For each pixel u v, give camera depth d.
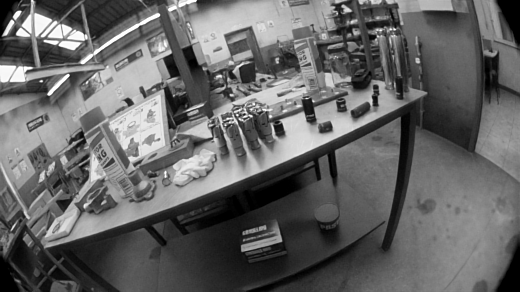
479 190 0.683
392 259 0.746
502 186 0.521
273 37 6.760
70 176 1.703
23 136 2.884
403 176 0.568
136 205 0.385
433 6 0.745
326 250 0.814
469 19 0.513
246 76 1.671
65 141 5.392
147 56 5.881
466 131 0.984
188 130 0.765
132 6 3.908
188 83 0.926
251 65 1.558
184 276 0.882
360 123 0.393
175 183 0.407
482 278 0.263
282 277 0.762
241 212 1.500
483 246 0.400
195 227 1.483
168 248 1.103
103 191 0.432
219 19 6.036
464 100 0.920
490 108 1.167
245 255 0.848
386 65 0.473
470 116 0.898
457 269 0.444
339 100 0.480
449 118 1.160
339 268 0.848
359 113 0.418
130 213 0.362
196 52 0.892
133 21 4.742
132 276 1.097
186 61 0.926
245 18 6.234
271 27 6.581
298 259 0.824
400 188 0.600
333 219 0.852
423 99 1.422
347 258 0.881
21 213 0.536
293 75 6.045
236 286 0.776
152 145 0.657
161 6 0.725
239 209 1.538
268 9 6.259
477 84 0.718
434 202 0.878
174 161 0.521
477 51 0.589
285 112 0.558
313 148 0.371
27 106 3.148
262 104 0.721
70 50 3.665
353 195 1.049
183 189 0.388
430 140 1.365
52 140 4.552
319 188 1.208
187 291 0.788
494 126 0.944
